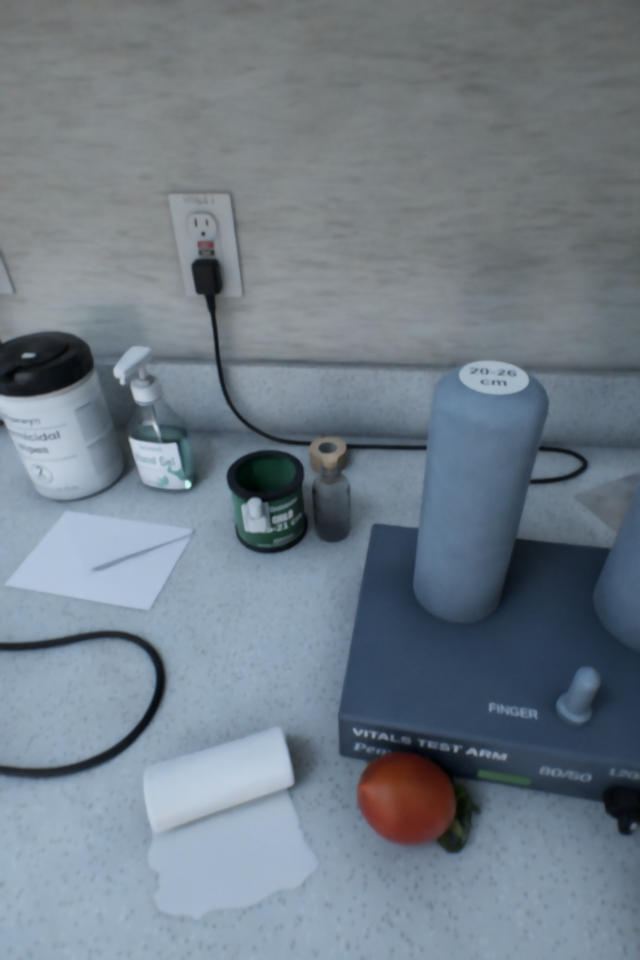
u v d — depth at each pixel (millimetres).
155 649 526
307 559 605
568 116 536
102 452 678
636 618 419
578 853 390
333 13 509
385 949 354
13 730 471
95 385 649
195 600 568
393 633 454
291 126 568
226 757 408
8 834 412
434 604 458
